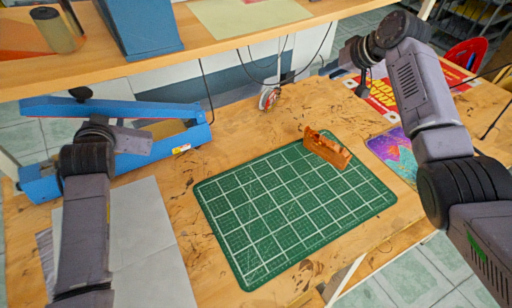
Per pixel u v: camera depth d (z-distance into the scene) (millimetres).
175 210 727
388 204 762
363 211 745
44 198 717
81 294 438
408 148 892
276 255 662
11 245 667
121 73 470
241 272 636
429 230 1444
